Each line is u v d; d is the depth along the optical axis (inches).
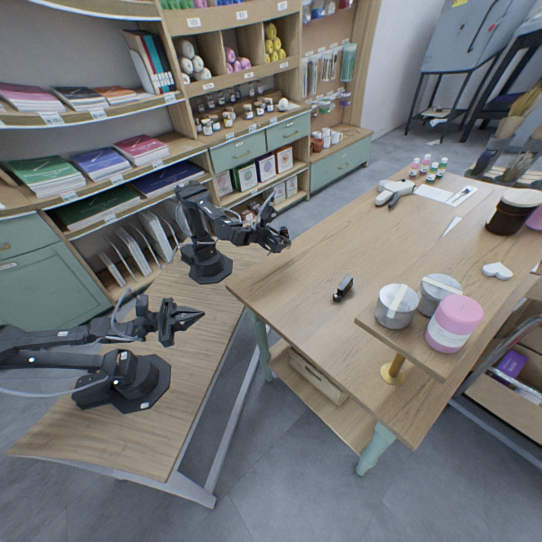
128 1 56.95
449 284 23.11
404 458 52.24
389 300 22.35
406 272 27.78
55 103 56.59
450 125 157.47
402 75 140.55
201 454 54.62
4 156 63.84
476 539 46.71
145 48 61.74
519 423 45.09
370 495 48.99
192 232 98.01
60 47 62.49
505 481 50.63
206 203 39.01
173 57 63.20
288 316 36.69
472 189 54.42
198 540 47.07
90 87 66.11
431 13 133.64
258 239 36.25
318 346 33.45
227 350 43.78
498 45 127.50
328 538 46.07
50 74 62.76
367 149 122.95
